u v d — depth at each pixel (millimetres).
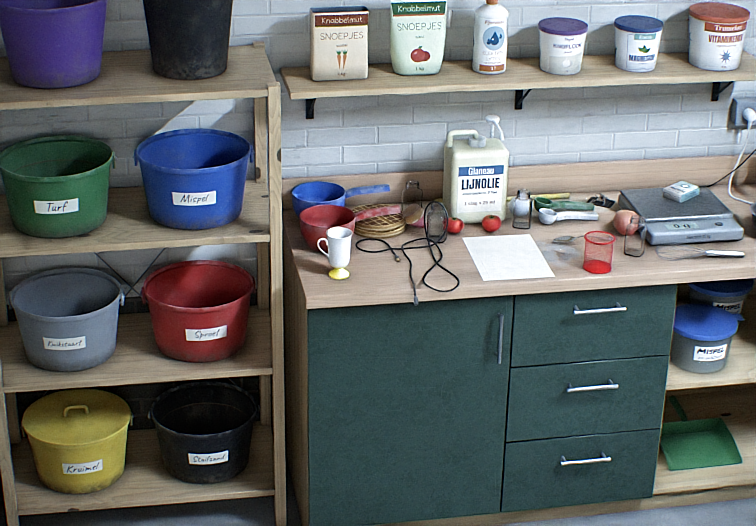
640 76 4471
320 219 4473
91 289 4555
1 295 4577
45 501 4513
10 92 4004
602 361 4441
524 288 4239
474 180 4516
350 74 4374
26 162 4334
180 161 4444
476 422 4451
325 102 4563
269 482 4639
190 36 4039
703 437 4992
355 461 4431
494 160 4500
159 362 4435
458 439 4465
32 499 4521
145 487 4598
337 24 4300
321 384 4297
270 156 4132
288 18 4428
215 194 4206
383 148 4663
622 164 4817
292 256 4376
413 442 4440
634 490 4671
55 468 4503
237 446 4597
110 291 4509
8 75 4135
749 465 4841
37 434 4477
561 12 4578
